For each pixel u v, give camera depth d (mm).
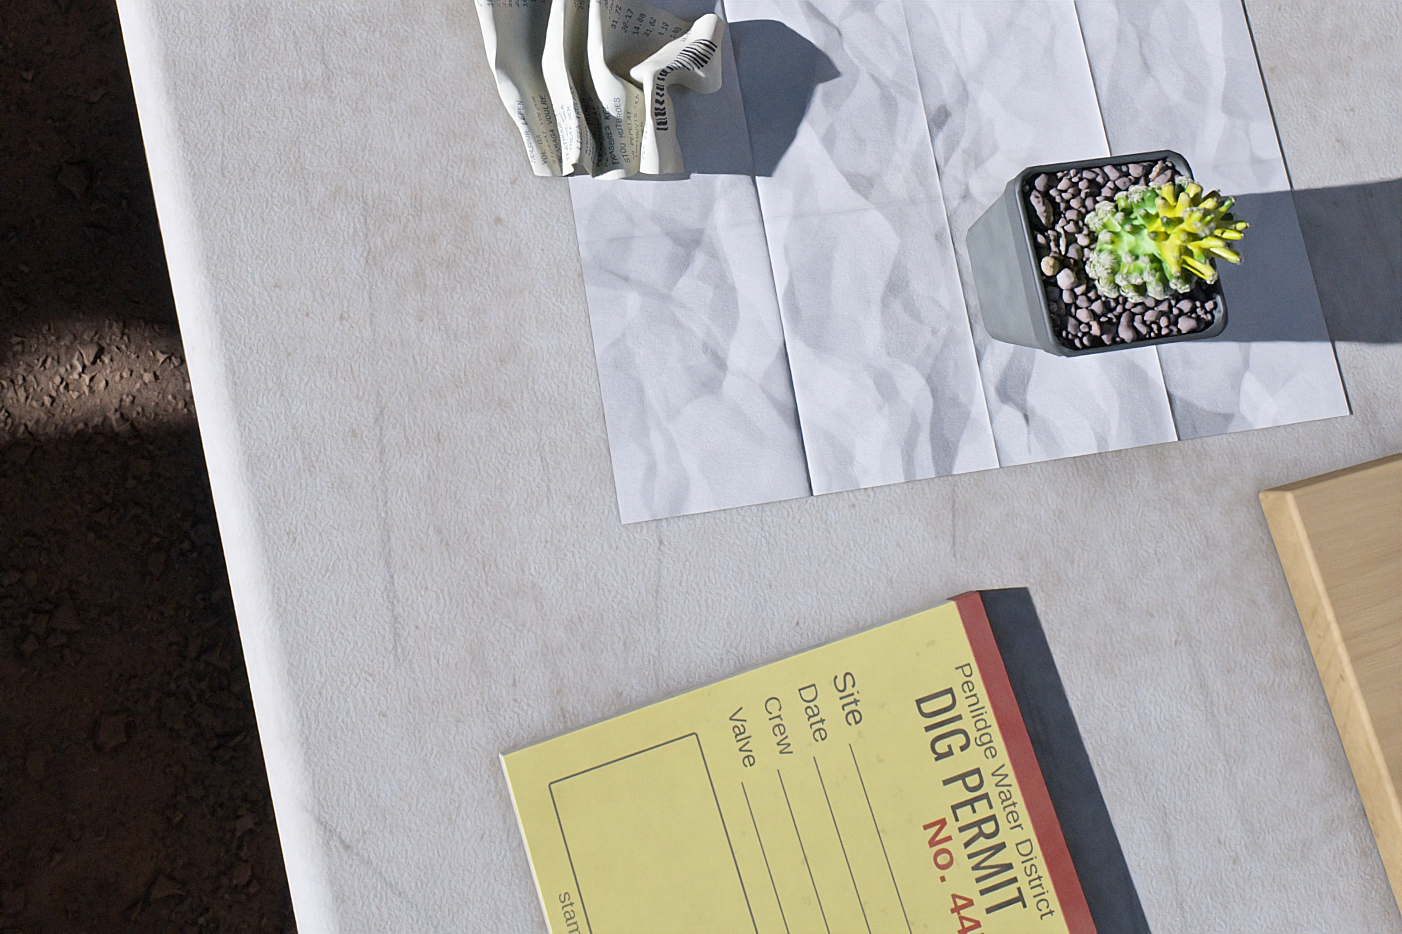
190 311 511
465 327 517
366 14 540
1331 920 503
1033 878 489
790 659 496
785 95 550
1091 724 510
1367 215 567
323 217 520
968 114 557
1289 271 557
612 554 504
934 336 535
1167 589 524
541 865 472
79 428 1197
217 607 1178
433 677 488
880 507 519
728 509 513
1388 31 587
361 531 497
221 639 1173
